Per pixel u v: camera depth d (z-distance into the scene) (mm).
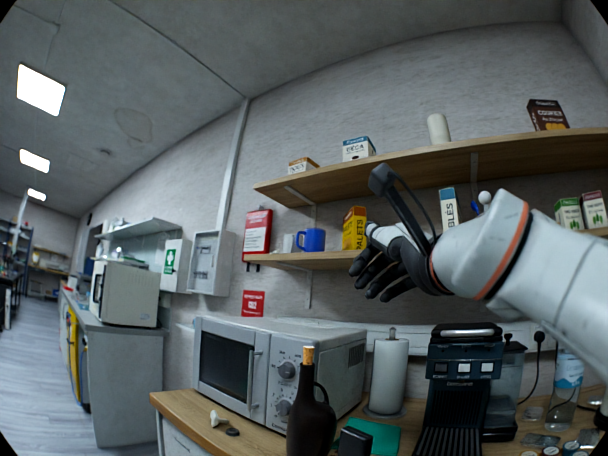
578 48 542
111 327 1259
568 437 212
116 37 1077
